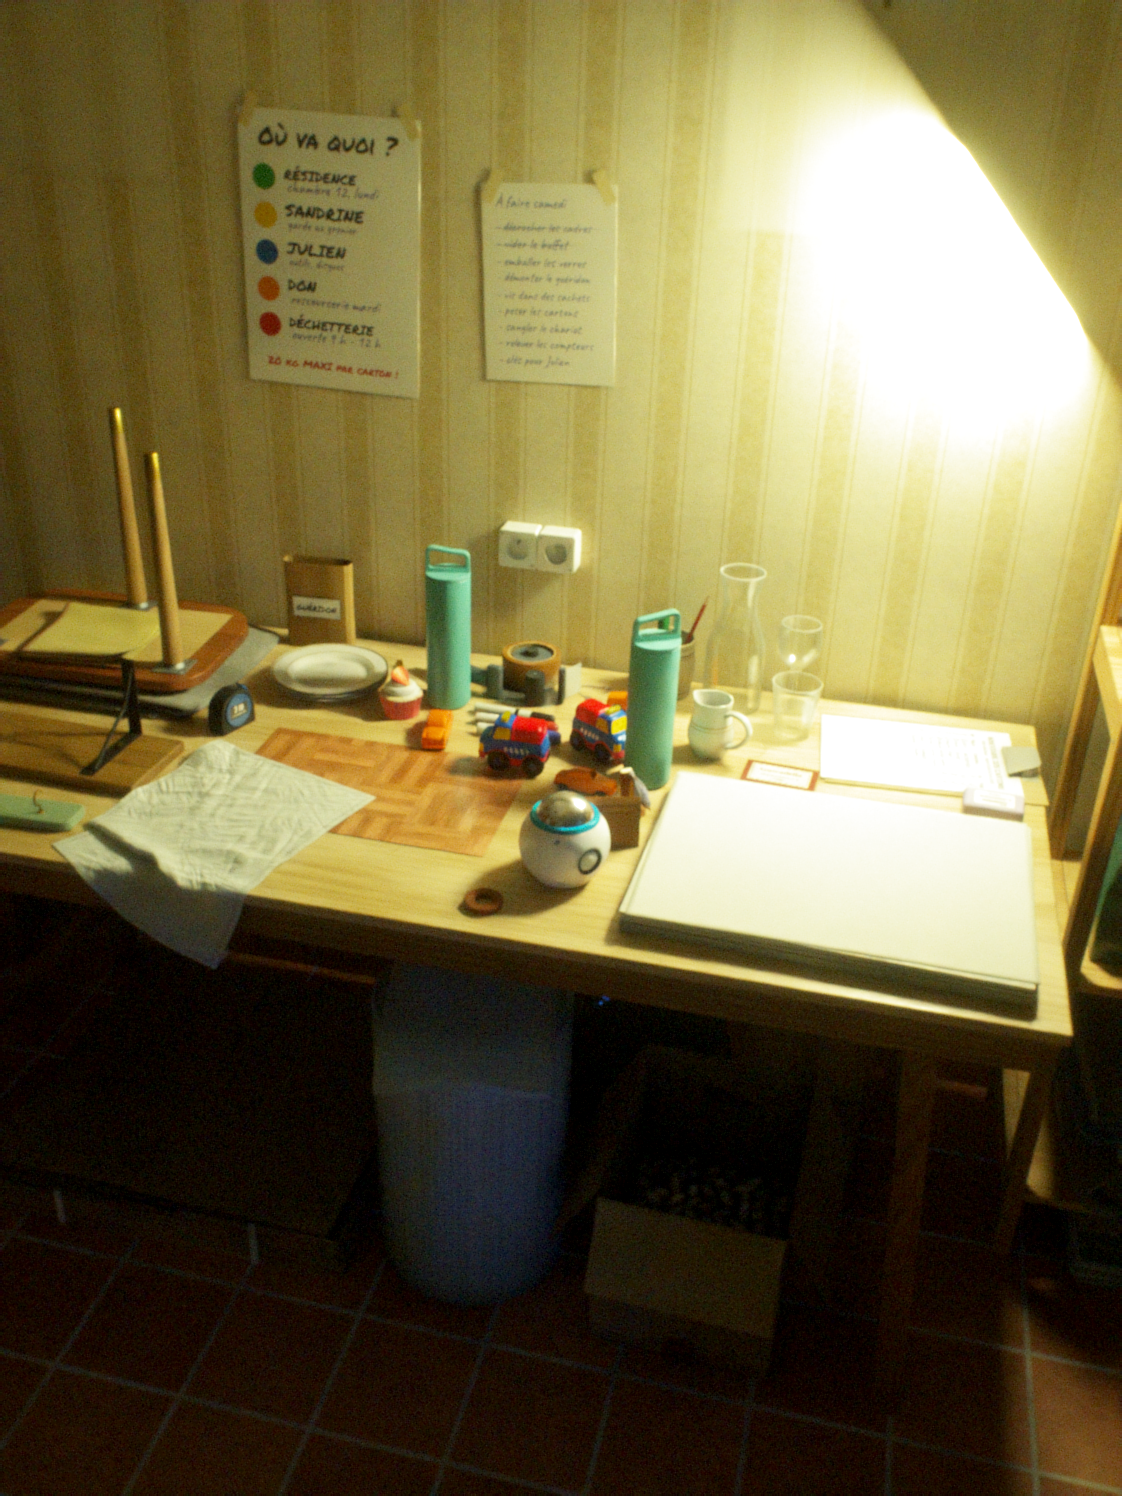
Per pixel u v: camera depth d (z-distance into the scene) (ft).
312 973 9.453
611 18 6.457
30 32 7.130
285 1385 6.655
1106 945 6.698
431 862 6.110
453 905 5.826
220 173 7.224
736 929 5.563
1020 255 6.496
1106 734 7.449
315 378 7.606
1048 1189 7.294
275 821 6.355
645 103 6.587
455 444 7.589
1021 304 6.590
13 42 7.174
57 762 6.676
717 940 5.584
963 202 6.453
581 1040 8.038
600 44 6.518
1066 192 6.333
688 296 6.940
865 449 7.072
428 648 7.288
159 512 6.903
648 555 7.612
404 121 6.882
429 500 7.776
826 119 6.433
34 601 8.048
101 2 6.977
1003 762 7.047
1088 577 7.095
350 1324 6.971
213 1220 7.232
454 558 7.901
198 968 8.872
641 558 7.630
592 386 7.262
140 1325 6.929
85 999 9.141
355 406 7.629
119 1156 7.411
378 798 6.571
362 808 6.486
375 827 6.342
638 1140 7.599
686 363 7.092
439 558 7.924
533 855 5.852
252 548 8.186
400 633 8.206
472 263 7.123
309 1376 6.702
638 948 5.599
